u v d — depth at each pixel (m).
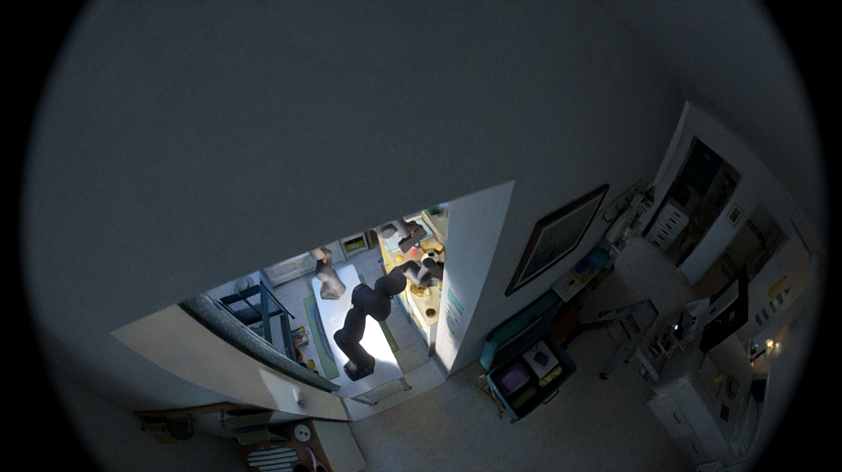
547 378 1.377
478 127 0.327
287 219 0.271
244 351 0.791
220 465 0.572
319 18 0.149
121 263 0.136
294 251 0.306
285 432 0.885
